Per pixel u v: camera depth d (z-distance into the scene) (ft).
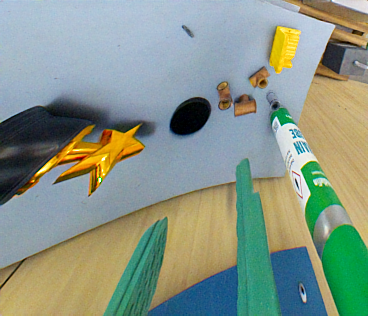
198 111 0.997
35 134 0.698
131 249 1.017
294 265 1.104
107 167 0.750
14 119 0.690
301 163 0.887
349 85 4.957
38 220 0.935
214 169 1.189
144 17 0.805
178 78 0.937
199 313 0.915
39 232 0.950
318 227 0.744
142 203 1.073
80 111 0.852
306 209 0.796
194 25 0.880
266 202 1.292
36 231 0.946
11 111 0.796
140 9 0.793
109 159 0.764
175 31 0.860
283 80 1.201
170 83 0.932
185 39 0.887
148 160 1.017
